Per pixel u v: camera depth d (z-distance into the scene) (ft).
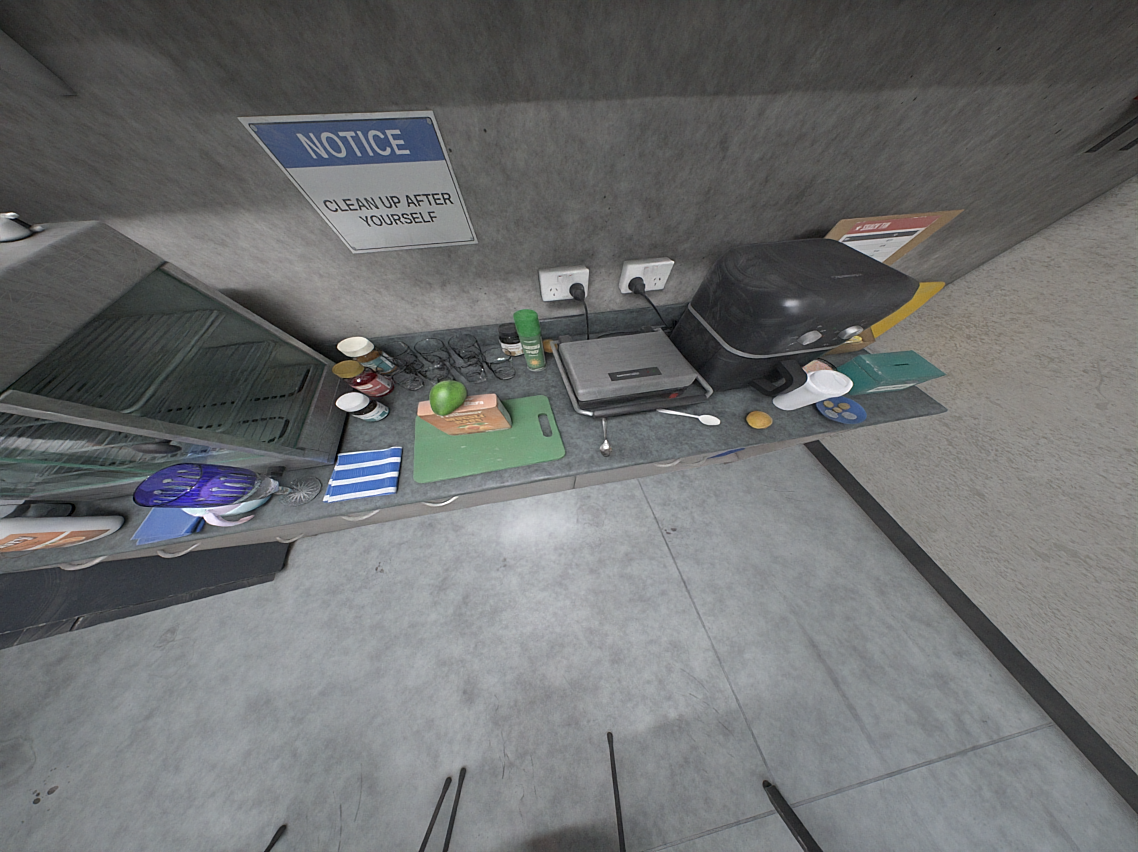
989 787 2.642
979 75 1.201
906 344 3.223
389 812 2.578
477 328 2.149
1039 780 2.665
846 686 3.060
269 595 3.600
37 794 2.651
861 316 1.273
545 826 2.527
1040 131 1.478
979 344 2.706
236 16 0.778
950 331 2.866
